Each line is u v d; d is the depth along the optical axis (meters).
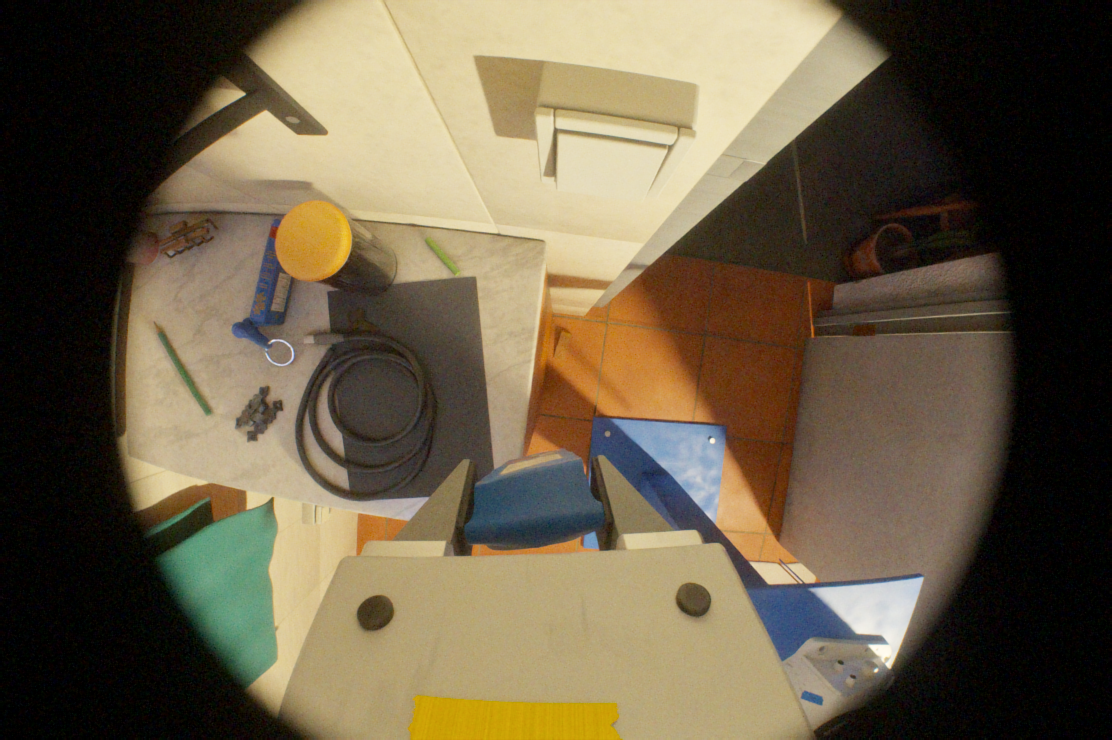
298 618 0.955
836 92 0.176
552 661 0.057
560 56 0.143
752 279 1.283
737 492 1.321
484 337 0.424
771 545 1.335
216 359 0.419
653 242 0.500
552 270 0.585
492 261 0.419
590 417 1.299
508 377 0.426
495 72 0.157
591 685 0.054
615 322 1.284
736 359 1.297
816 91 0.180
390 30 0.133
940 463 0.731
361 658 0.055
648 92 0.148
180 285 0.414
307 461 0.422
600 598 0.067
